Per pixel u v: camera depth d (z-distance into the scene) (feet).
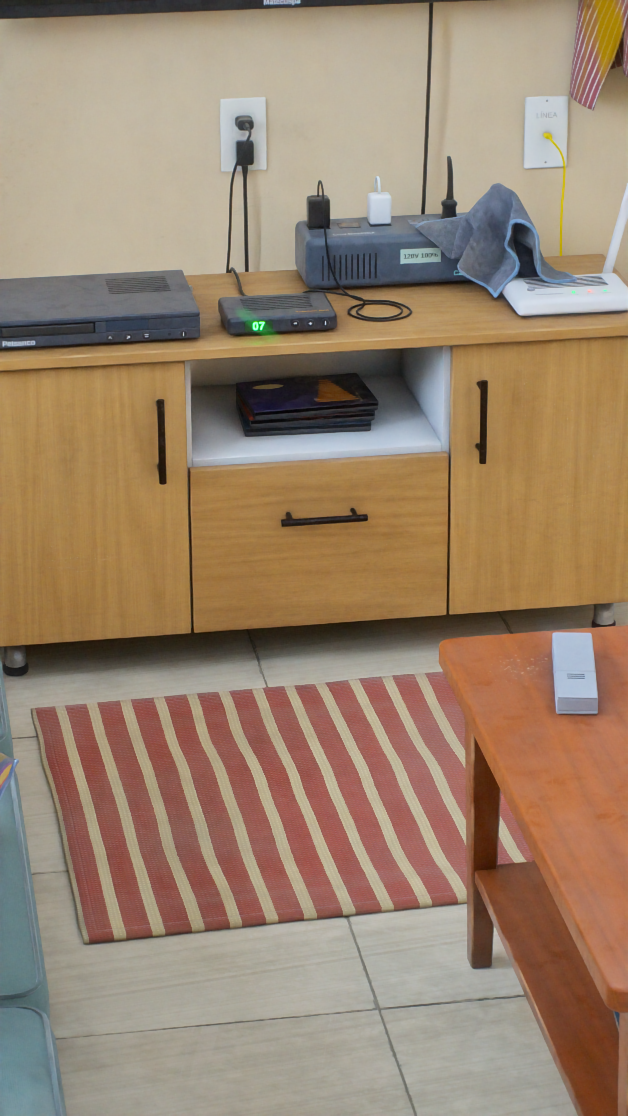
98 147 14.016
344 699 13.388
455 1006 10.885
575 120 14.370
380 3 13.689
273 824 12.243
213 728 13.124
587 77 14.086
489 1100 10.280
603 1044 9.786
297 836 12.140
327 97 14.111
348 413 13.640
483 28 14.106
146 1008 10.883
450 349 13.332
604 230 14.625
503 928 10.533
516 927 10.539
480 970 11.130
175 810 12.368
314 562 13.567
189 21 13.849
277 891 11.675
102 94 13.917
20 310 13.072
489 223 13.542
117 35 13.817
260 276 14.069
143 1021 10.796
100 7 13.471
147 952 11.275
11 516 13.220
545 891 10.792
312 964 11.182
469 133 14.304
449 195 13.936
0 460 13.105
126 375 13.047
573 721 10.089
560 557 13.773
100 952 11.277
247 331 13.146
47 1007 8.520
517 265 13.584
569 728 10.036
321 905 11.559
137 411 13.123
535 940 10.450
